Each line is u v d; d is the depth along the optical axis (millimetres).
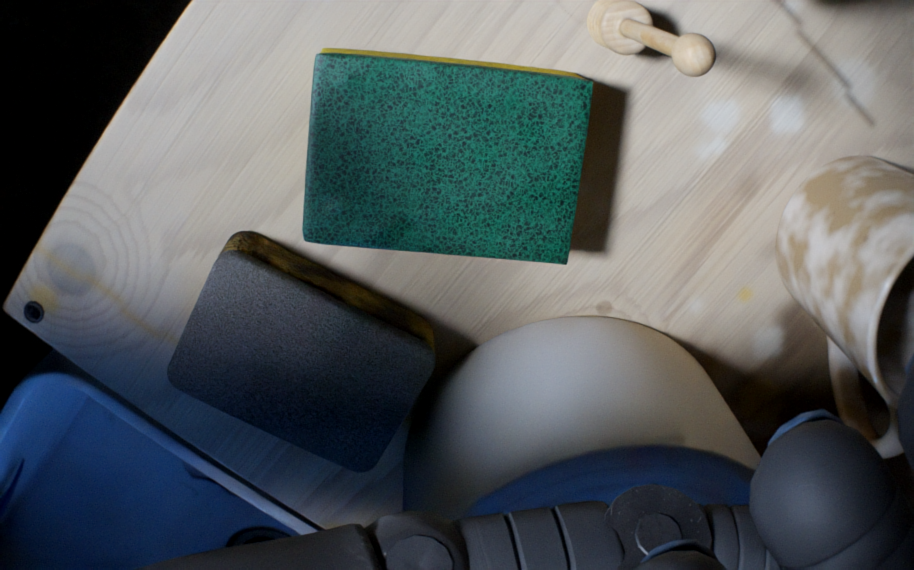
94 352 360
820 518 96
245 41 317
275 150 333
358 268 353
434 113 300
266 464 384
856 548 95
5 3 1128
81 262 345
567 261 322
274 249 339
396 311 349
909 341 328
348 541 156
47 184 1232
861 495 95
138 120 325
